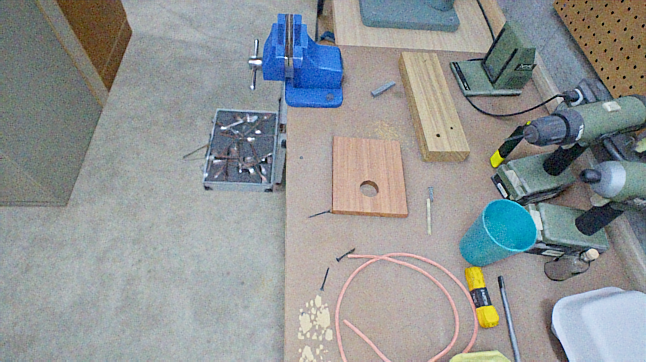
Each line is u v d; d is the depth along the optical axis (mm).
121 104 1863
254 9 2403
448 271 598
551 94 828
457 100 829
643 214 623
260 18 2357
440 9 1058
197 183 1658
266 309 1392
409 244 625
